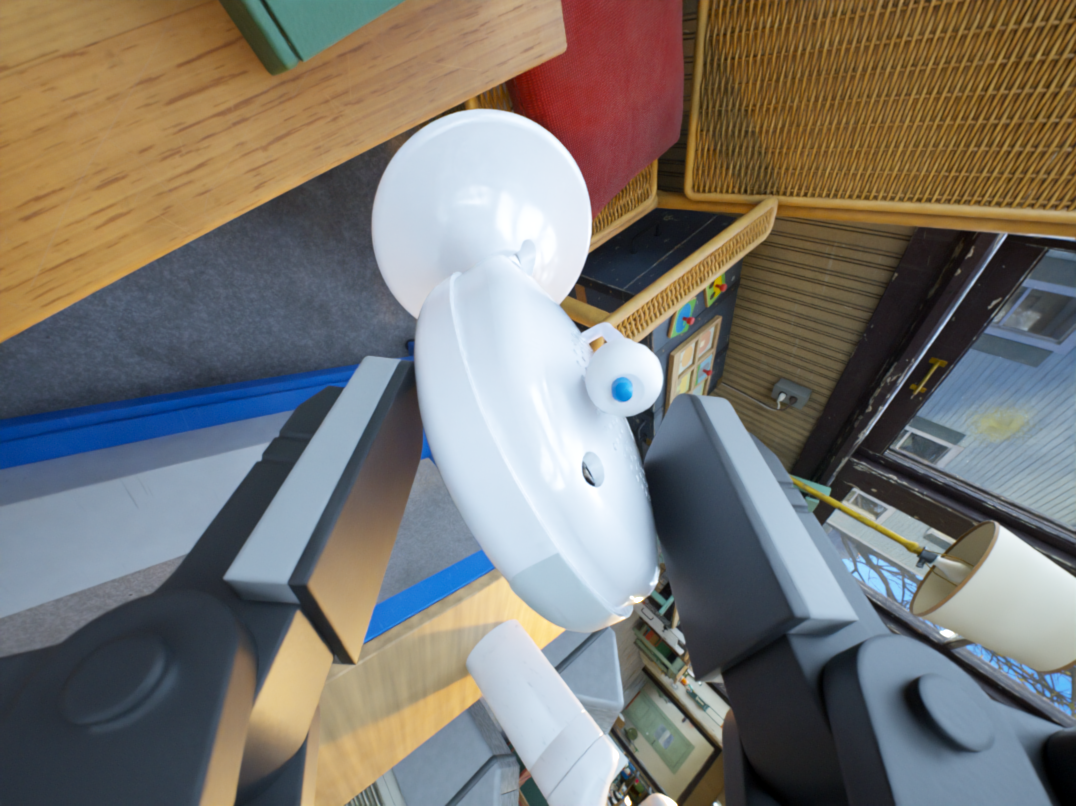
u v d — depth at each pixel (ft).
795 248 3.605
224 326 2.482
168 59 0.406
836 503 3.925
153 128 0.423
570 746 1.353
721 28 1.901
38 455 1.858
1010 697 5.362
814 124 1.948
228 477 2.189
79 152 0.399
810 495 5.358
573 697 1.532
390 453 0.166
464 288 0.215
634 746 39.937
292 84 0.477
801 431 4.994
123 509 1.930
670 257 3.149
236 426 2.321
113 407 2.009
